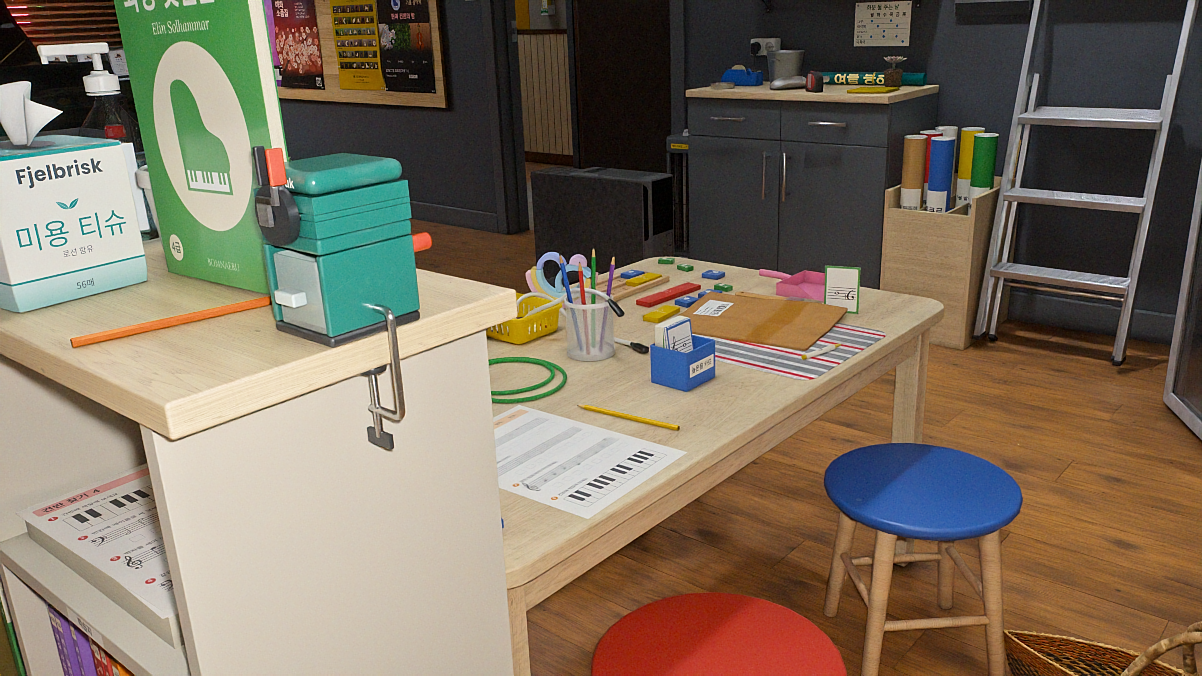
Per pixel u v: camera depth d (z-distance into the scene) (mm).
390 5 5164
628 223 3779
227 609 705
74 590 893
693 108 3659
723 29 3940
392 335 697
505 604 936
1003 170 3140
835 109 3290
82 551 897
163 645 809
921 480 1673
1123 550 2049
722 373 1549
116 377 646
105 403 660
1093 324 3313
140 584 840
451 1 4902
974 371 3028
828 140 3337
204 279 866
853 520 1773
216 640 702
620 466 1251
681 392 1480
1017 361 3095
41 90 3124
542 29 6975
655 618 1329
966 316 3174
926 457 1755
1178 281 3123
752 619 1319
